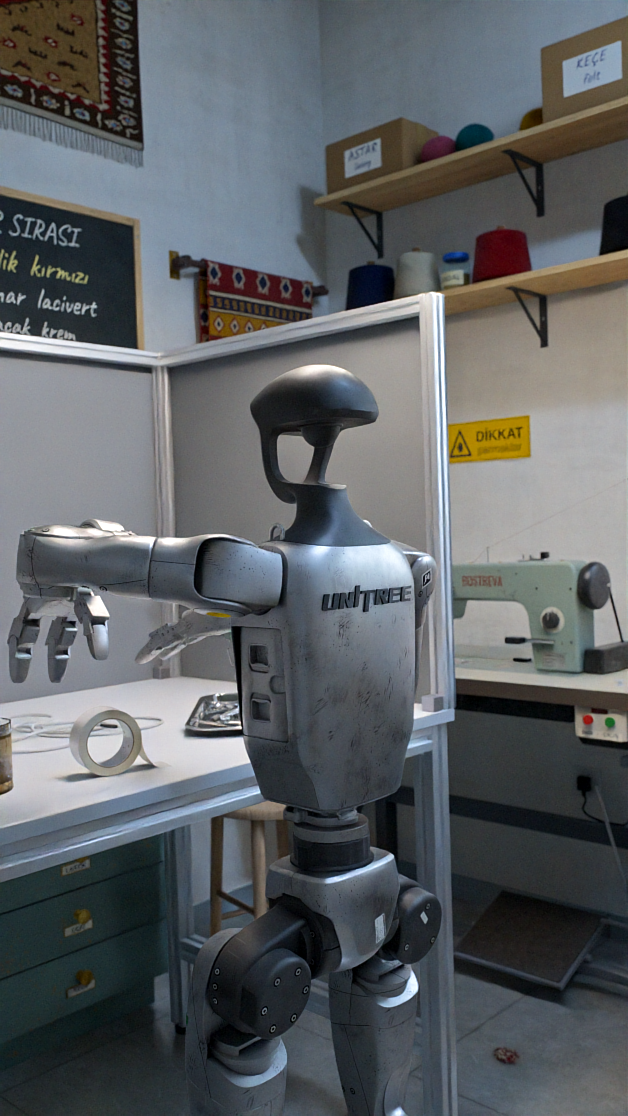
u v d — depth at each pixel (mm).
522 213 2864
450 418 3062
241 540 1042
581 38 2507
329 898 1090
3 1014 2122
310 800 1086
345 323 1924
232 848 3057
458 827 3111
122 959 2344
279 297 3108
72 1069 2183
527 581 2464
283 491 1150
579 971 2466
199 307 2926
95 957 2290
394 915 1169
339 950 1103
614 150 2670
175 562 1026
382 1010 1231
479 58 2936
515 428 2908
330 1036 2290
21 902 2154
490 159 2761
